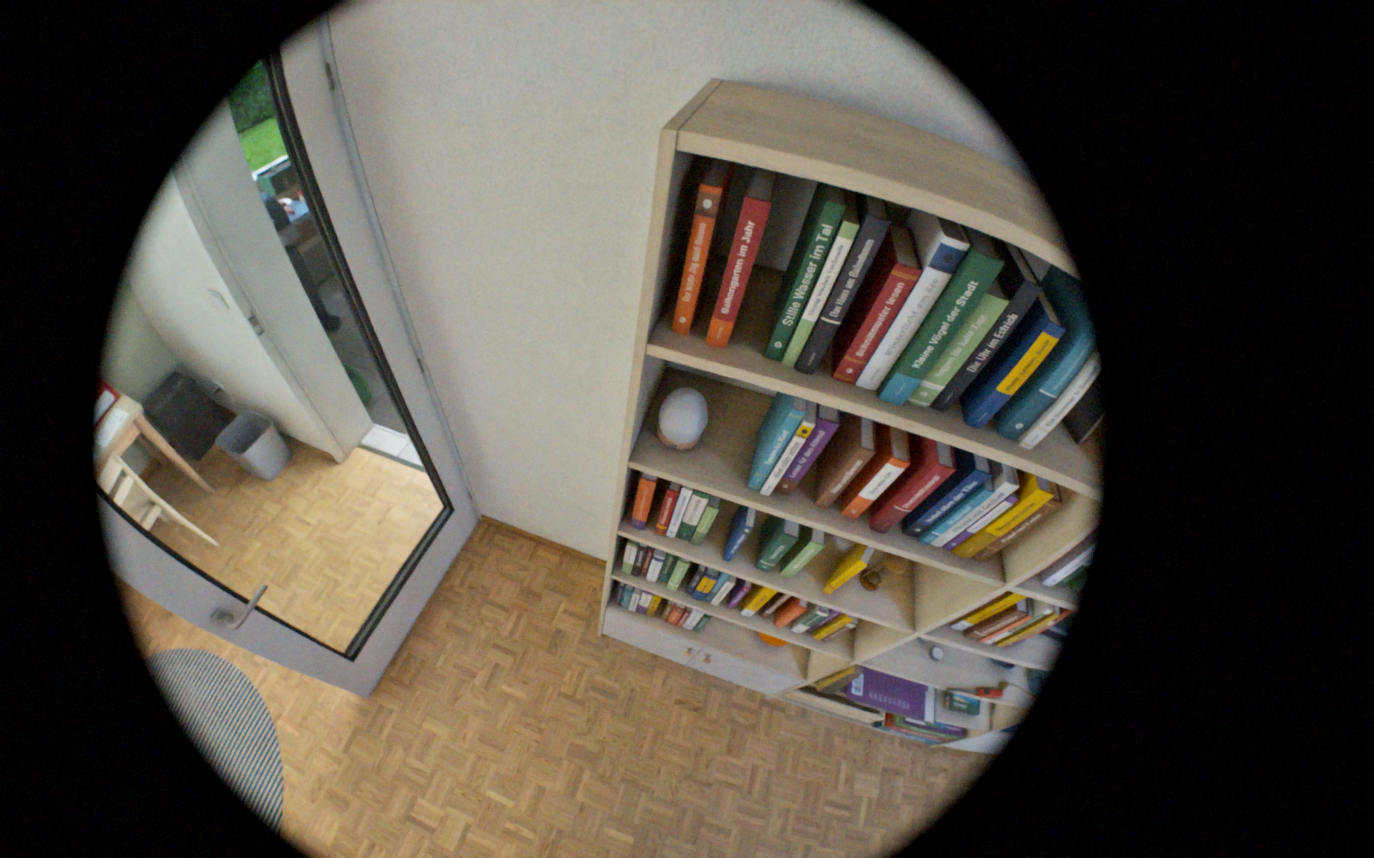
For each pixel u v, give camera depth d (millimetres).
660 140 431
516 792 1597
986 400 533
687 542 1111
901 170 402
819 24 509
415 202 982
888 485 722
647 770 1664
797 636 1269
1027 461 536
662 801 1596
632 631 1735
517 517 2136
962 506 686
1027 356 467
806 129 459
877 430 766
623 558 1404
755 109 496
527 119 760
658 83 648
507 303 1122
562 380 1267
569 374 1237
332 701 1750
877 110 564
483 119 785
